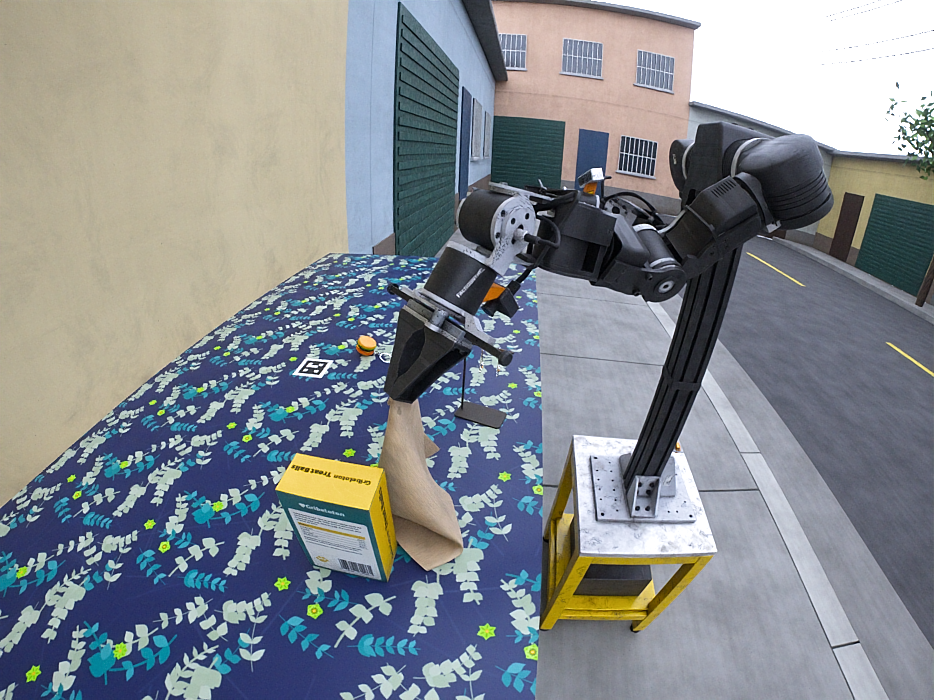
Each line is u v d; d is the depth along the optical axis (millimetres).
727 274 528
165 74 600
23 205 374
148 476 469
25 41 288
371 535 339
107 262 591
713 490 1340
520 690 281
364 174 1991
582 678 752
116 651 235
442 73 3227
